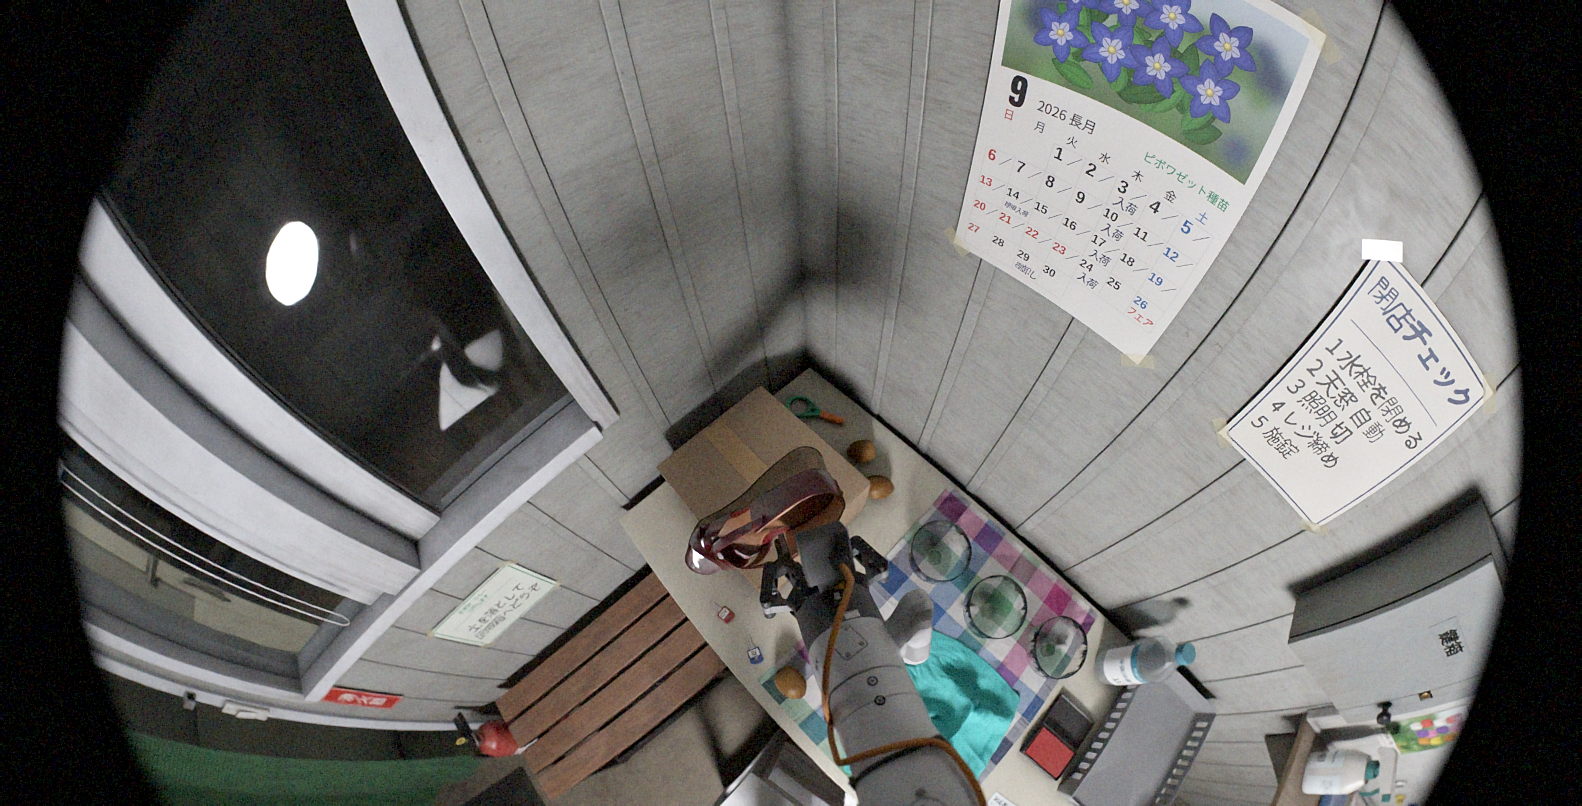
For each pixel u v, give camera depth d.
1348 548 0.193
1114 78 0.223
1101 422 0.493
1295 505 0.258
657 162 0.483
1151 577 0.540
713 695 1.282
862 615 0.316
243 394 0.223
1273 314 0.220
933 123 0.417
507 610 0.805
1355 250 0.113
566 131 0.373
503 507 0.615
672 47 0.378
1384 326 0.107
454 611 0.669
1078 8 0.197
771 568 0.417
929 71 0.366
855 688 0.258
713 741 1.191
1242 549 0.355
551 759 0.818
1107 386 0.455
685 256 0.631
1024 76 0.290
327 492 0.383
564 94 0.339
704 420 0.955
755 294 0.807
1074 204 0.348
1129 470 0.489
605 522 0.911
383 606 0.499
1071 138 0.301
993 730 0.590
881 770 0.195
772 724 1.219
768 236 0.730
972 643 0.691
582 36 0.301
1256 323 0.242
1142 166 0.260
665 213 0.548
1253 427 0.287
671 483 0.769
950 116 0.393
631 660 0.984
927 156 0.459
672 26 0.356
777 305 0.881
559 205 0.428
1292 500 0.261
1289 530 0.276
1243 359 0.272
